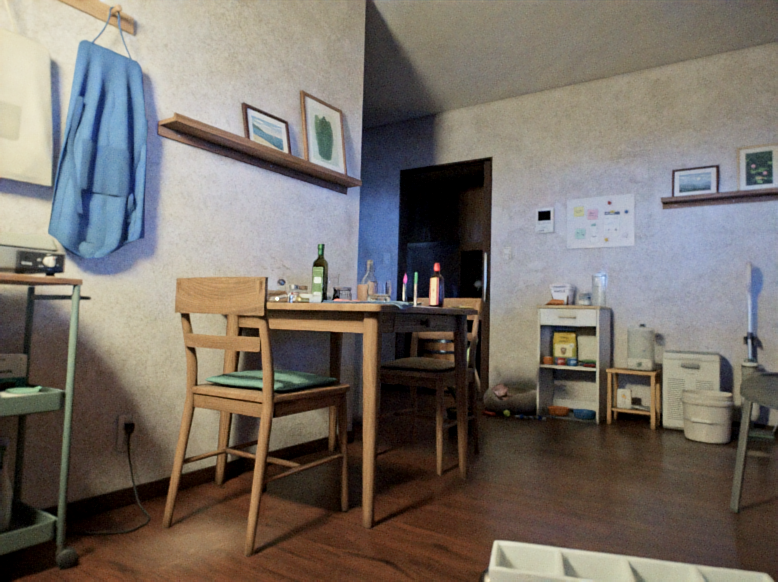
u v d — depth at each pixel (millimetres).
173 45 2033
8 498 1431
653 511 1934
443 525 1753
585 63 3835
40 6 1657
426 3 3157
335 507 1891
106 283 1814
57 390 1436
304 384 1728
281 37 2495
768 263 3417
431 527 1734
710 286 3585
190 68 2092
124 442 1852
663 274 3746
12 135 1545
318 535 1648
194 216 2099
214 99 2183
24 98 1572
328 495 2015
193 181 2097
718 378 3297
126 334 1869
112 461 1824
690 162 3699
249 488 2072
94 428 1776
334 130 2756
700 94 3693
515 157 4407
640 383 3781
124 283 1865
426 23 3372
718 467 2555
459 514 1855
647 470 2471
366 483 1726
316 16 2695
